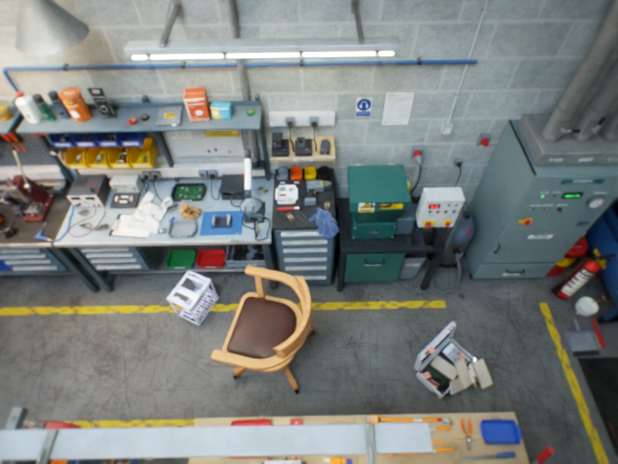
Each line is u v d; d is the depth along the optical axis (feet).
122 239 10.512
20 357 11.668
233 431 4.465
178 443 4.397
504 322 12.217
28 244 10.434
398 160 11.417
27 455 4.334
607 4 8.032
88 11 7.988
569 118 8.622
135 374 11.361
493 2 7.974
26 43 6.972
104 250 10.783
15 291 12.953
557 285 12.385
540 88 9.581
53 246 10.548
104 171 11.243
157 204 11.217
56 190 11.356
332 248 11.258
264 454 4.340
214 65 8.814
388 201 9.794
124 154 10.606
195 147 10.838
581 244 12.191
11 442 4.410
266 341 9.859
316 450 4.348
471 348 11.745
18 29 6.980
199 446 4.378
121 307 12.594
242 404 10.869
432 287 12.708
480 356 11.603
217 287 12.995
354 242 11.209
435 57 8.904
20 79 9.169
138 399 10.960
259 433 4.451
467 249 13.160
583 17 8.235
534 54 8.879
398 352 11.690
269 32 8.394
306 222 10.391
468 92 9.643
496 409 10.750
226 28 8.312
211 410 10.783
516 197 9.932
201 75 9.169
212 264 12.765
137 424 10.586
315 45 7.091
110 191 11.519
